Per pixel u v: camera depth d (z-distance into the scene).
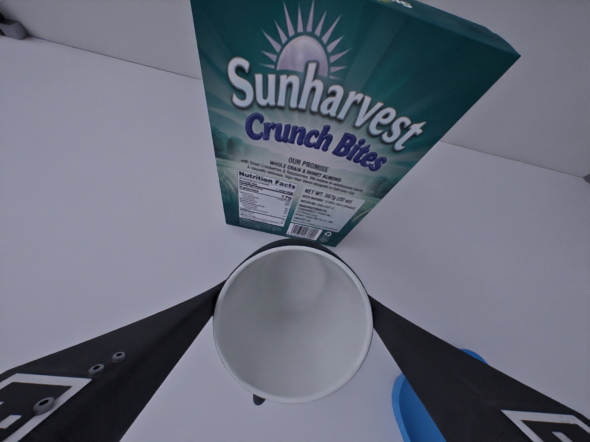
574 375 0.343
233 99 0.164
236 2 0.116
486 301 0.382
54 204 0.303
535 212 0.571
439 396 0.061
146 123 0.426
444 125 0.160
